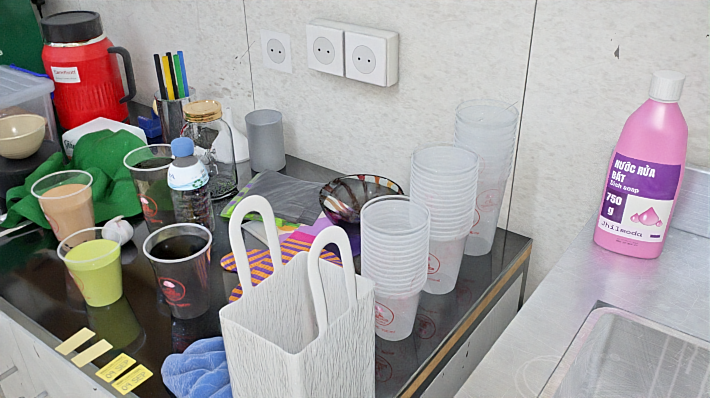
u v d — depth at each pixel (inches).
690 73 32.79
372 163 49.04
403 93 44.40
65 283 39.48
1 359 43.63
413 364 33.19
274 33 49.40
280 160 51.67
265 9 48.92
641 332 29.59
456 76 41.24
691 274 32.43
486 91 40.39
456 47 40.34
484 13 38.22
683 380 29.33
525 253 42.55
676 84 29.26
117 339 35.10
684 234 35.56
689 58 32.52
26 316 36.84
